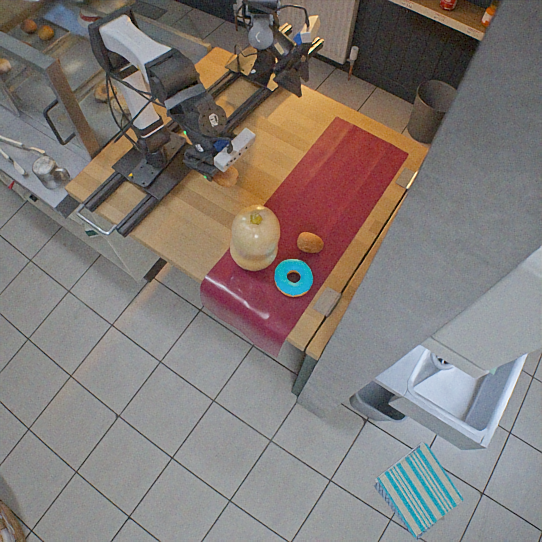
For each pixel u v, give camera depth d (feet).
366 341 2.584
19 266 6.988
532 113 0.871
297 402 6.087
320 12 7.674
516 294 1.479
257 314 3.522
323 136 4.293
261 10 3.041
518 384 6.235
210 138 2.494
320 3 7.495
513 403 6.118
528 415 6.041
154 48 2.474
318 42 4.764
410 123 8.006
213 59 4.768
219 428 5.993
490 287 1.453
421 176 1.245
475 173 1.108
